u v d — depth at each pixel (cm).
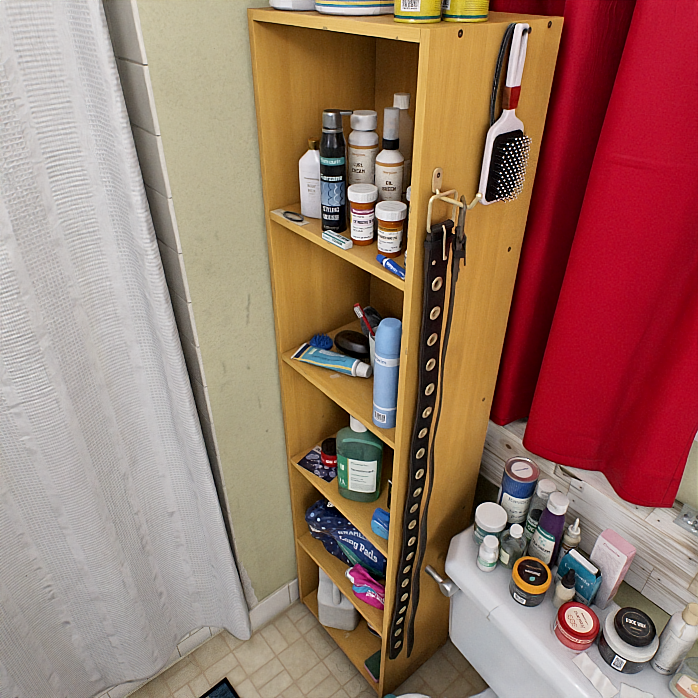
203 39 92.0
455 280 81.1
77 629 141.1
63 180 94.7
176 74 91.8
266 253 119.8
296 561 178.7
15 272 93.3
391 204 90.9
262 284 122.8
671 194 84.6
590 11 81.4
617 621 99.8
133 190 94.4
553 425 114.4
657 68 77.2
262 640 180.8
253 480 150.6
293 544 177.2
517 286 108.7
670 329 94.5
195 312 115.0
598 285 95.8
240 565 163.9
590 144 93.4
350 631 179.7
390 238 91.6
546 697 110.0
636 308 95.6
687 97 77.3
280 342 129.1
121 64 94.7
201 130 98.7
